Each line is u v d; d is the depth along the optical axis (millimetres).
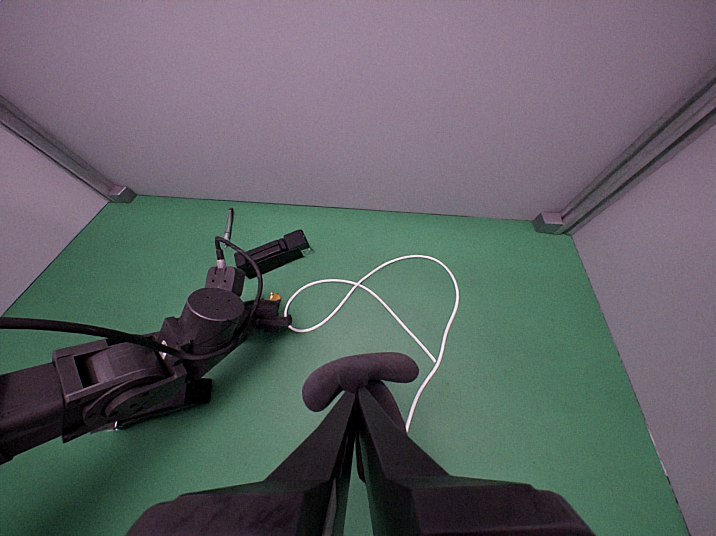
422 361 402
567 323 419
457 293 458
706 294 288
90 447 365
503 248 510
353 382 103
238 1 286
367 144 434
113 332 160
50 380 179
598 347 395
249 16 297
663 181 347
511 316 432
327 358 414
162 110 432
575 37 271
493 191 487
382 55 313
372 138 422
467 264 495
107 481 342
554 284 460
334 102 376
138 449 360
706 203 296
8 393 162
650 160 353
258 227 588
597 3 245
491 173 450
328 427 73
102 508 326
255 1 284
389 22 284
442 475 54
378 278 491
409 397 375
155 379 222
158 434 369
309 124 416
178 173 579
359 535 298
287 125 424
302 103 385
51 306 505
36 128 501
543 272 475
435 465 57
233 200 644
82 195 617
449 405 366
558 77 306
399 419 135
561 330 414
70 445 368
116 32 332
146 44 341
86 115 465
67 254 582
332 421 77
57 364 186
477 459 330
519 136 380
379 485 60
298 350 424
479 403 365
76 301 508
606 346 395
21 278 525
